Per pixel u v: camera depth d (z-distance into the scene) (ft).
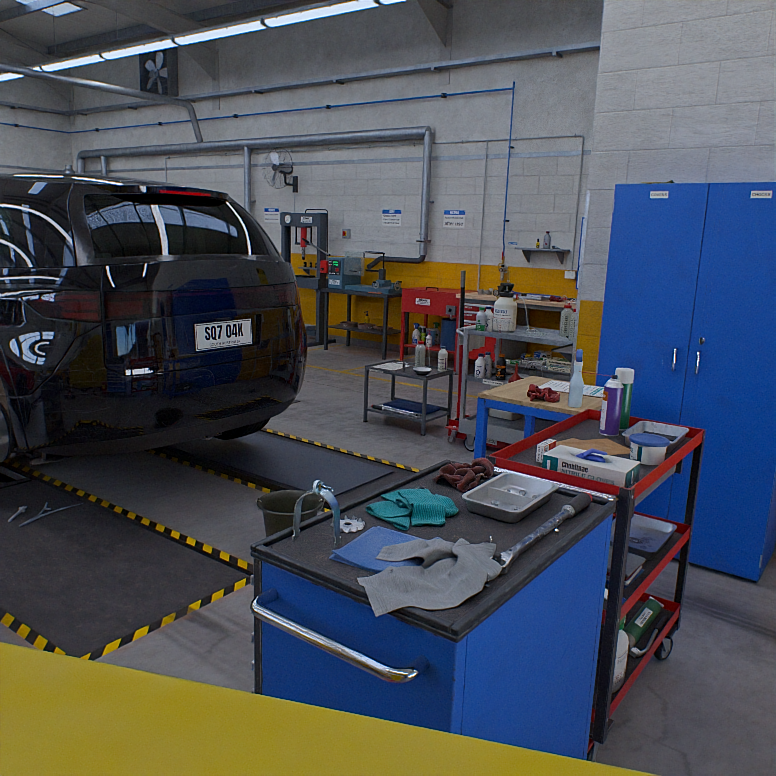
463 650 3.786
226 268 12.040
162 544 11.607
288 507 11.841
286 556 4.427
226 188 35.521
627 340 11.335
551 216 25.600
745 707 7.917
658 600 8.772
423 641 3.840
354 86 29.929
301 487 13.735
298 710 1.160
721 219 10.260
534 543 4.756
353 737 1.096
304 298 33.454
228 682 8.044
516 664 4.421
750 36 10.972
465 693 3.889
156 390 11.123
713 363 10.615
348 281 29.907
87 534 11.884
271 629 4.596
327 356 29.018
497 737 4.355
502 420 17.105
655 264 10.903
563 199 25.240
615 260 11.260
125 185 11.400
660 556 7.839
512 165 26.206
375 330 29.534
